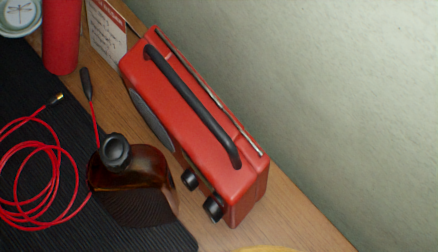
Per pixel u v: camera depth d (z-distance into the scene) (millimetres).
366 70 448
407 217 569
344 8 416
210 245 705
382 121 481
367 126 509
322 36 468
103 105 775
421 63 386
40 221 719
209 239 708
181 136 622
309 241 702
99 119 768
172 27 790
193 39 749
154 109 637
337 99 522
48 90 780
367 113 493
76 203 725
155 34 666
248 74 667
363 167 575
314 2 444
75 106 771
